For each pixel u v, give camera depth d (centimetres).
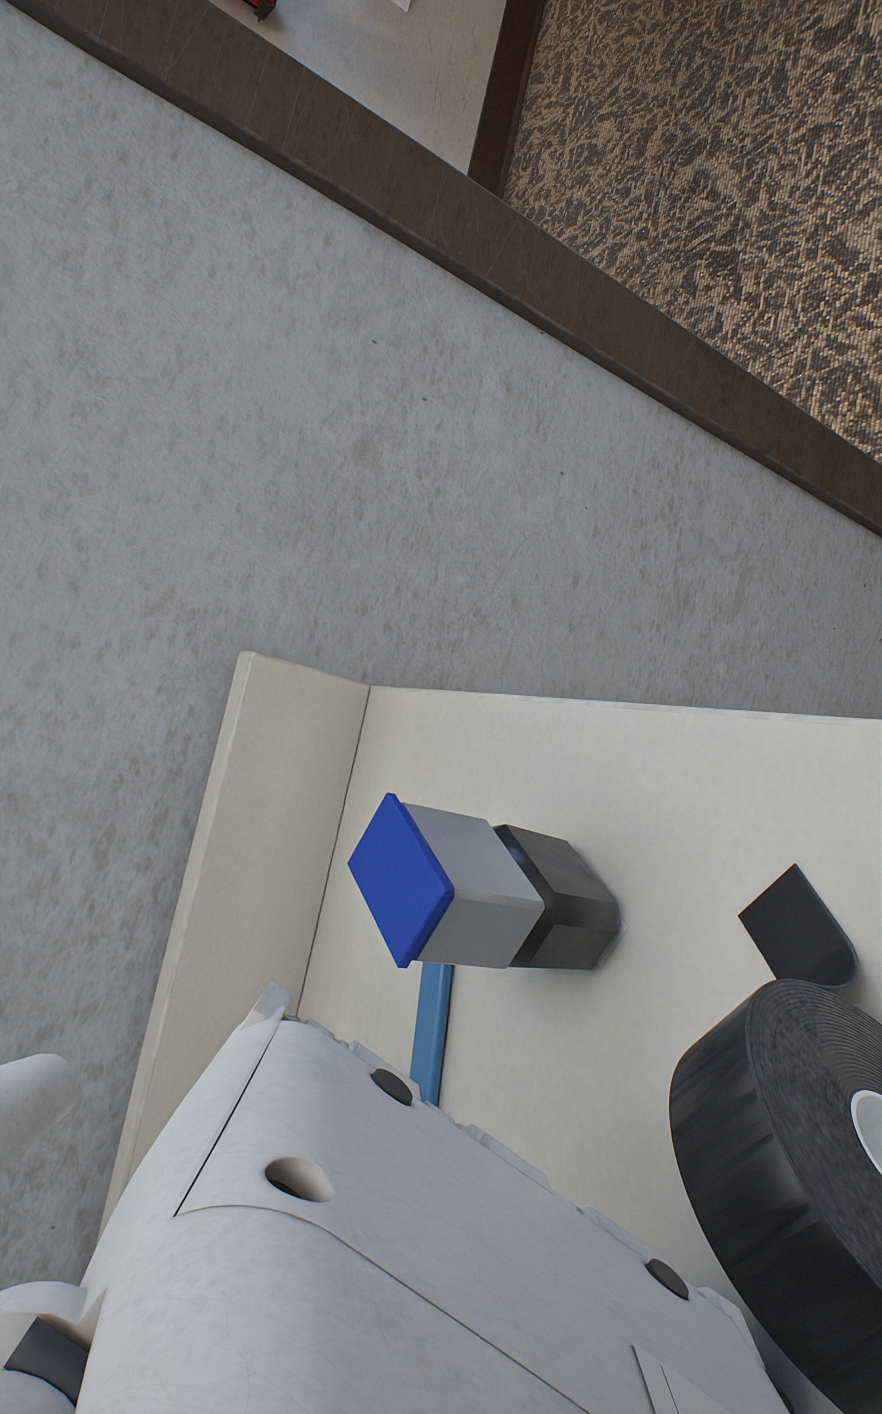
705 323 165.3
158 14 44.1
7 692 42.3
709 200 171.8
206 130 46.8
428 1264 8.1
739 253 162.8
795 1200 17.7
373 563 52.9
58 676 43.5
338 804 49.0
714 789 31.4
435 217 53.2
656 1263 11.7
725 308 162.4
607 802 35.0
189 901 44.8
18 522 42.4
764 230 159.5
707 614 69.3
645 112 192.8
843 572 78.8
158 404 45.8
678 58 188.5
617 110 200.6
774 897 28.7
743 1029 20.5
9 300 41.9
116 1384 6.2
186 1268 7.0
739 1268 18.3
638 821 33.6
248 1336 6.3
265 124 47.3
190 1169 8.3
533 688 59.9
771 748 30.1
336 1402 6.0
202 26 45.3
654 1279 11.3
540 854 32.8
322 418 50.9
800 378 146.4
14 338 42.1
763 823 29.7
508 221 56.2
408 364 53.9
